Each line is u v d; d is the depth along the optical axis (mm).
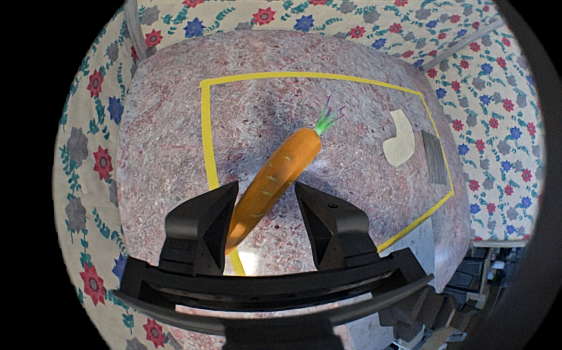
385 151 420
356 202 366
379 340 324
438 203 514
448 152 622
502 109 373
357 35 451
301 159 136
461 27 289
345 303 305
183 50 242
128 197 175
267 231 284
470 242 657
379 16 346
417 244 418
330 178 349
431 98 659
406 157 452
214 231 93
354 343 294
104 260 73
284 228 297
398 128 468
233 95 292
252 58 319
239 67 303
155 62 205
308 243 310
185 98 247
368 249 74
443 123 660
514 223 397
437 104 680
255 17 286
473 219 657
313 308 290
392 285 70
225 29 286
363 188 379
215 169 263
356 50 478
